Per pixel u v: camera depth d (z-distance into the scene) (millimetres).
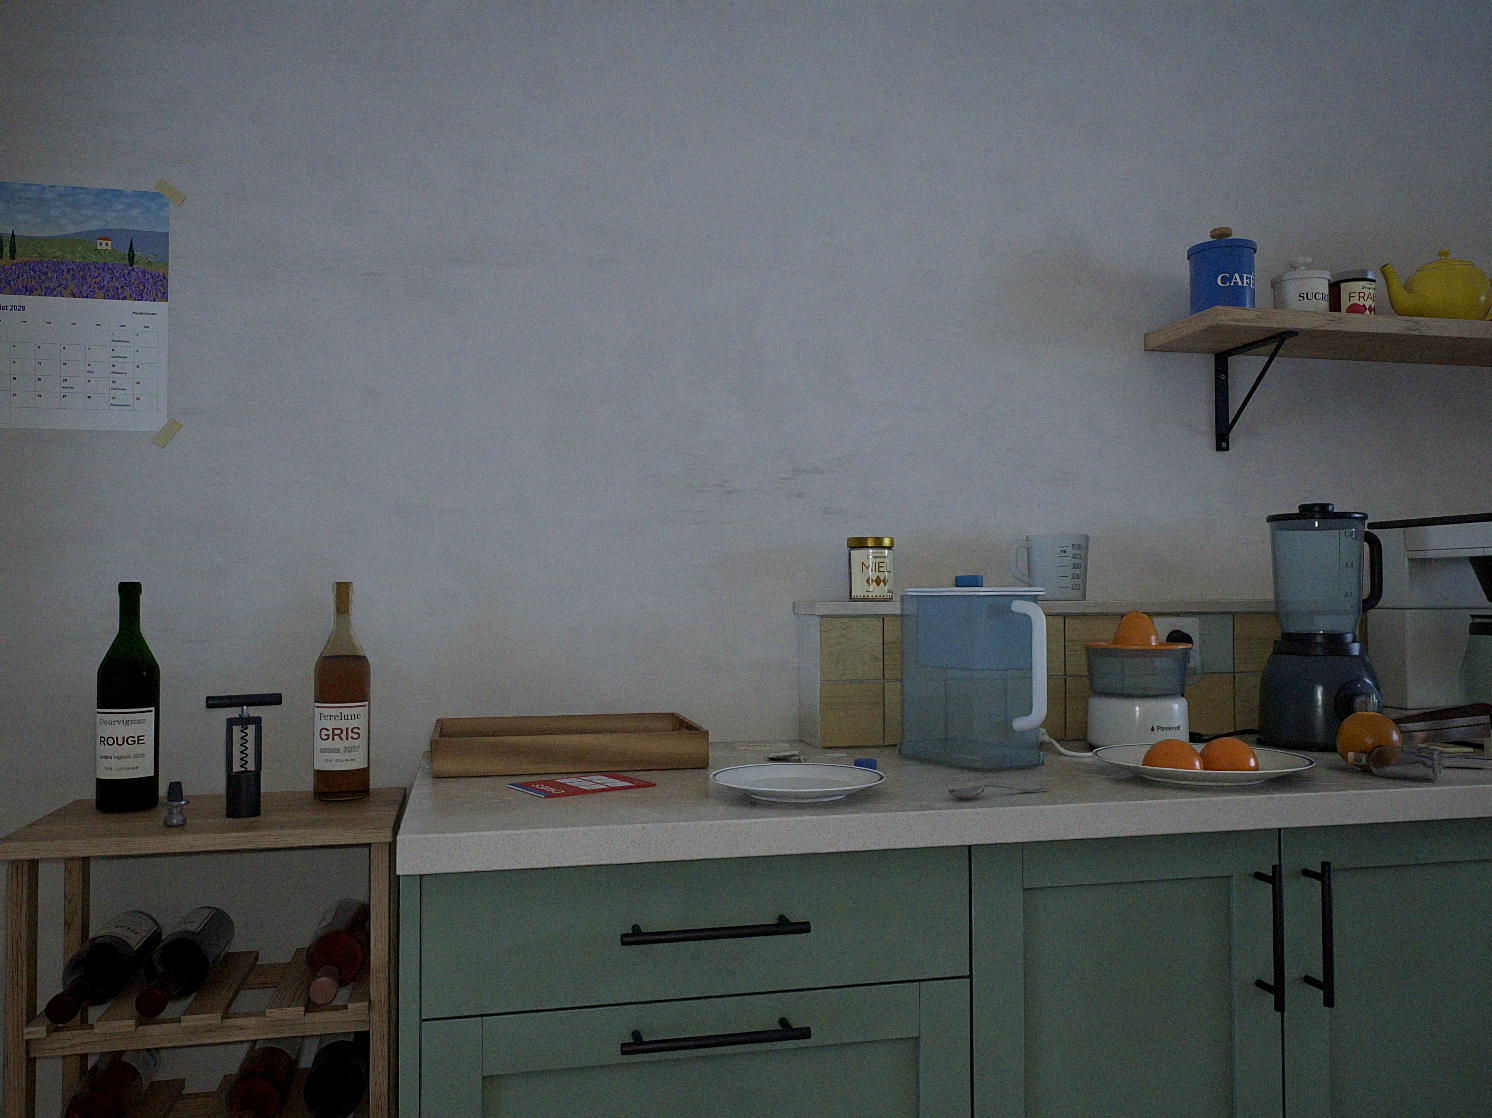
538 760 1532
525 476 1814
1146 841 1391
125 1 1707
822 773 1449
